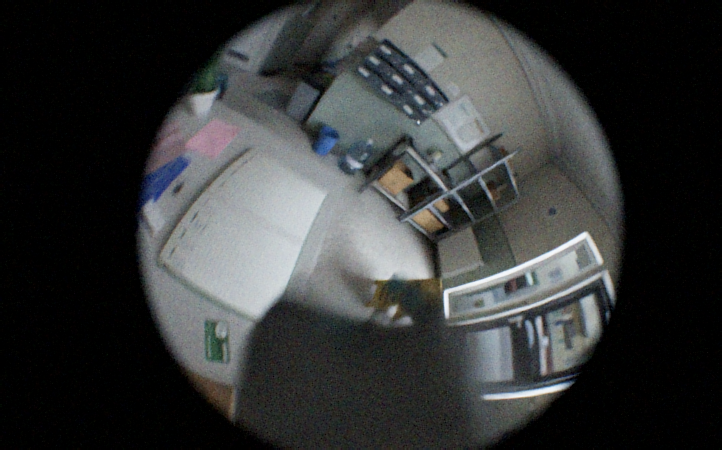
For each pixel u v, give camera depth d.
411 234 2.303
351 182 1.859
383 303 1.197
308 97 1.361
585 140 0.587
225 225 0.247
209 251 0.204
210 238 0.213
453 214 2.603
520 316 1.243
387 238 1.875
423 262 2.211
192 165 0.206
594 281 0.624
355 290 1.277
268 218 0.333
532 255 1.330
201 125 0.227
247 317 0.220
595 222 0.711
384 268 1.627
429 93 1.070
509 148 1.506
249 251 0.272
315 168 0.526
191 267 0.163
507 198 1.907
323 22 1.244
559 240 1.090
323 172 0.547
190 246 0.172
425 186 2.157
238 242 0.260
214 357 0.129
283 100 1.581
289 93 1.747
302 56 1.919
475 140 1.553
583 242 0.861
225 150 0.291
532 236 1.411
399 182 1.830
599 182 0.620
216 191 0.247
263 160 0.371
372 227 1.774
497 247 1.766
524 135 1.295
